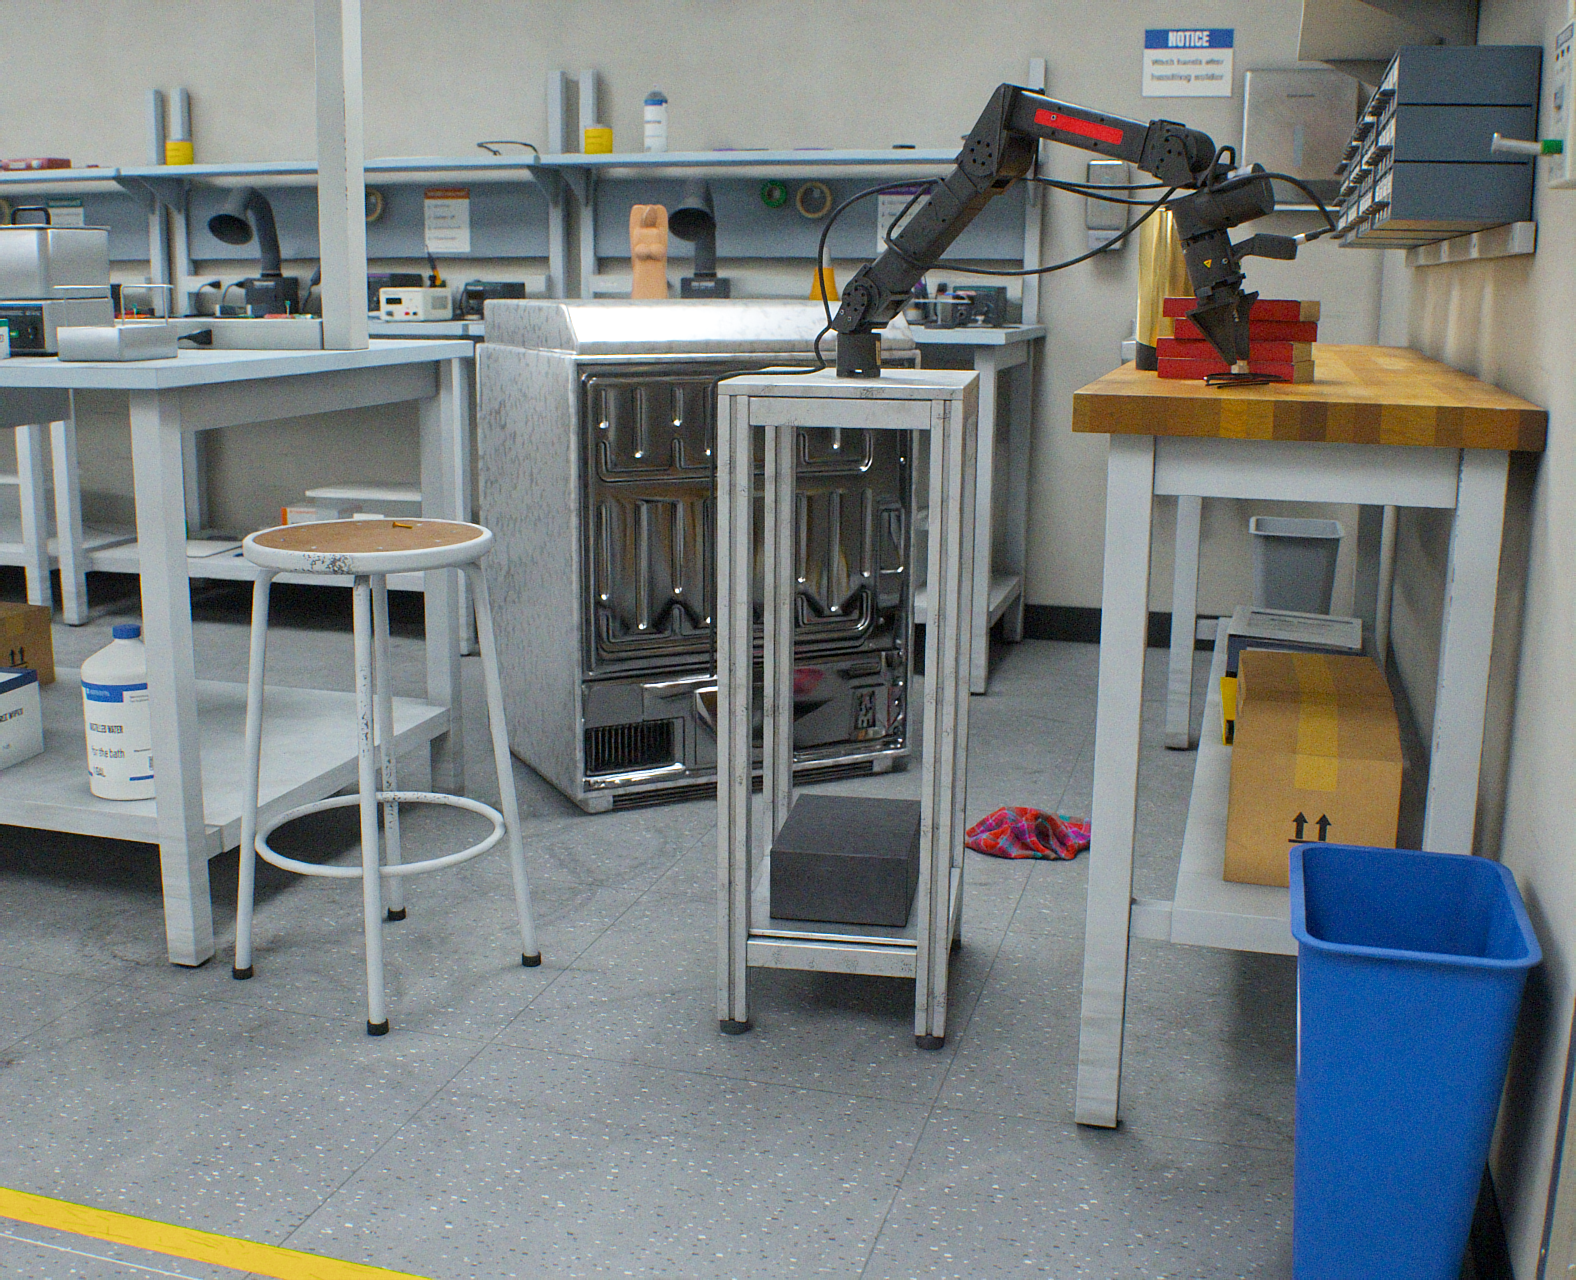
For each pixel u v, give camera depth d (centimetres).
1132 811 196.8
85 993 241.4
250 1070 219.1
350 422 537.8
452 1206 187.6
